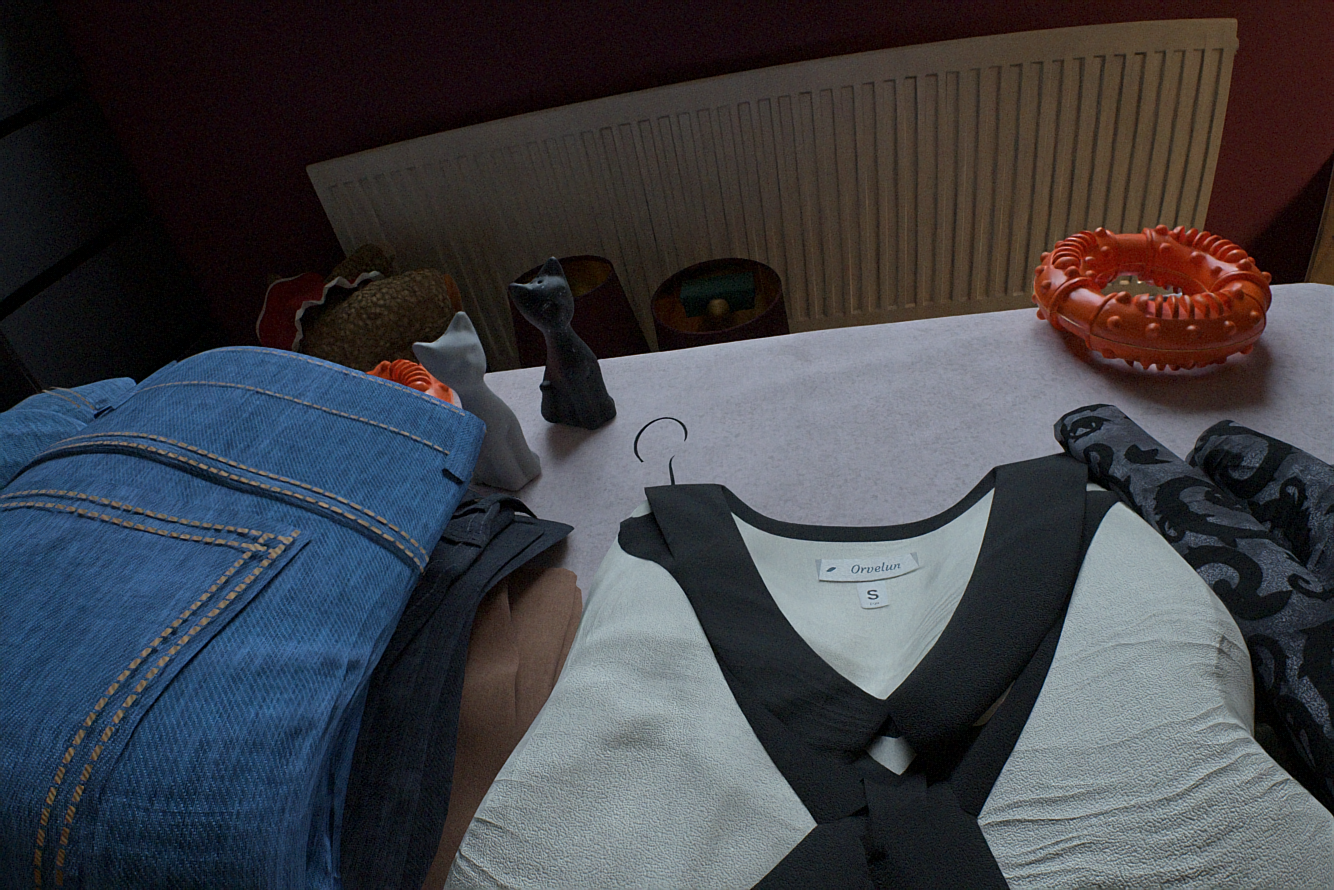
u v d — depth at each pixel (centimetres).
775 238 124.4
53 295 113.5
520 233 128.1
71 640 14.8
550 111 113.4
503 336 142.1
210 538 18.6
